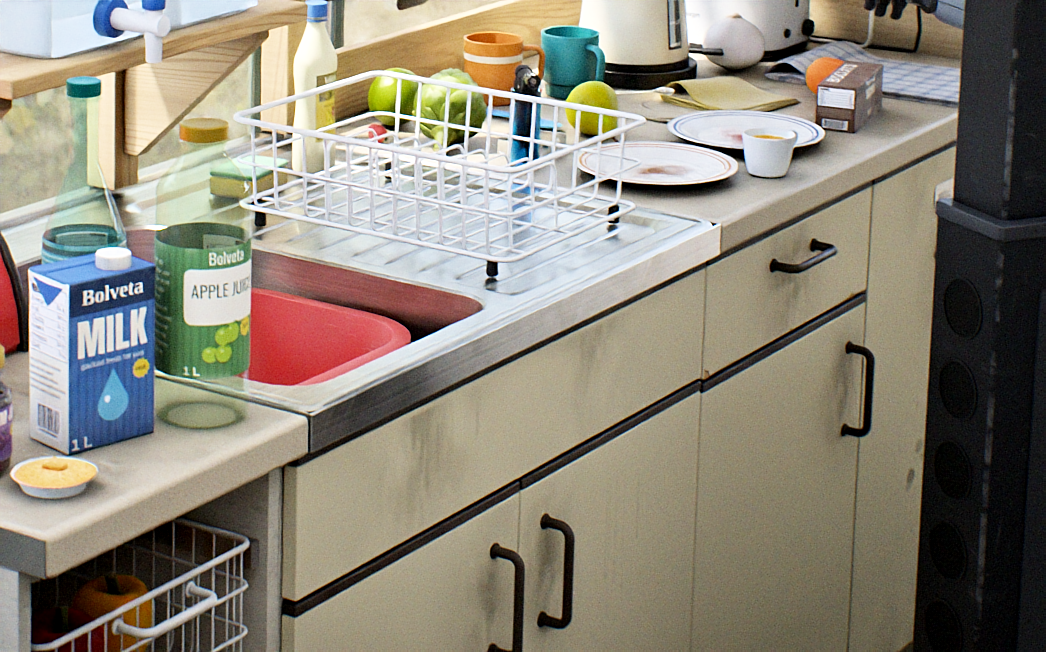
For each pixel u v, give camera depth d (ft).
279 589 8.603
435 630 9.291
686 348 10.566
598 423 10.058
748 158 11.238
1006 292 9.304
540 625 9.868
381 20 25.878
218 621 8.681
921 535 9.770
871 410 11.805
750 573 11.298
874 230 11.899
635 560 10.437
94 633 8.210
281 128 10.224
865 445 12.113
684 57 12.830
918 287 12.383
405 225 10.493
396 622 9.079
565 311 9.642
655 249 10.173
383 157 11.161
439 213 9.908
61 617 8.242
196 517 8.667
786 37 13.336
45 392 8.091
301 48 11.072
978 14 9.355
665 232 10.403
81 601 8.487
